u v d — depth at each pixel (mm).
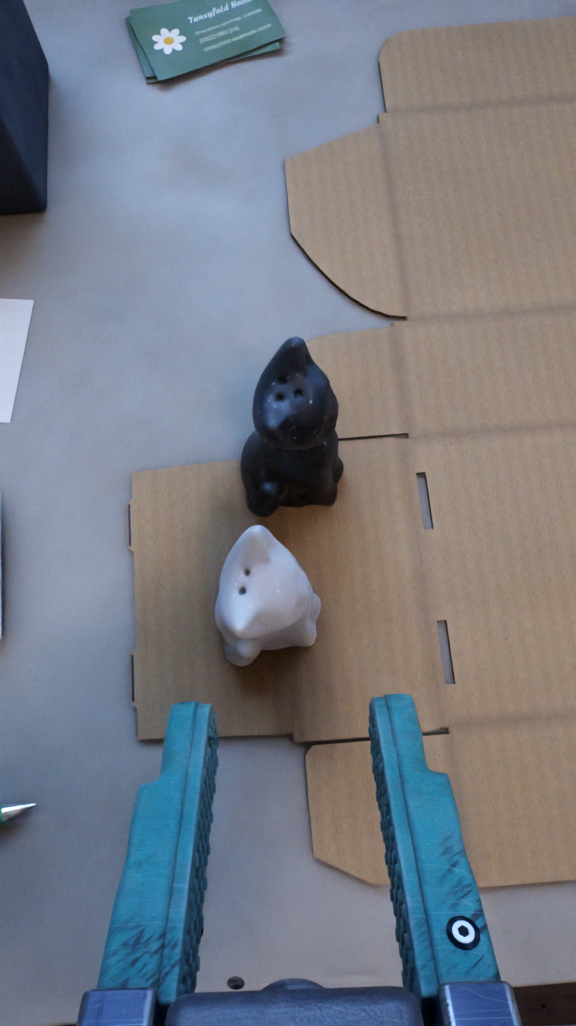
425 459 357
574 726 321
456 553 344
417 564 343
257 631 238
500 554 343
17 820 318
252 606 233
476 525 347
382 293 383
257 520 351
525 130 410
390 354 373
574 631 333
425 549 345
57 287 392
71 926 306
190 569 345
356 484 354
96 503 358
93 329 385
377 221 396
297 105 422
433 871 135
